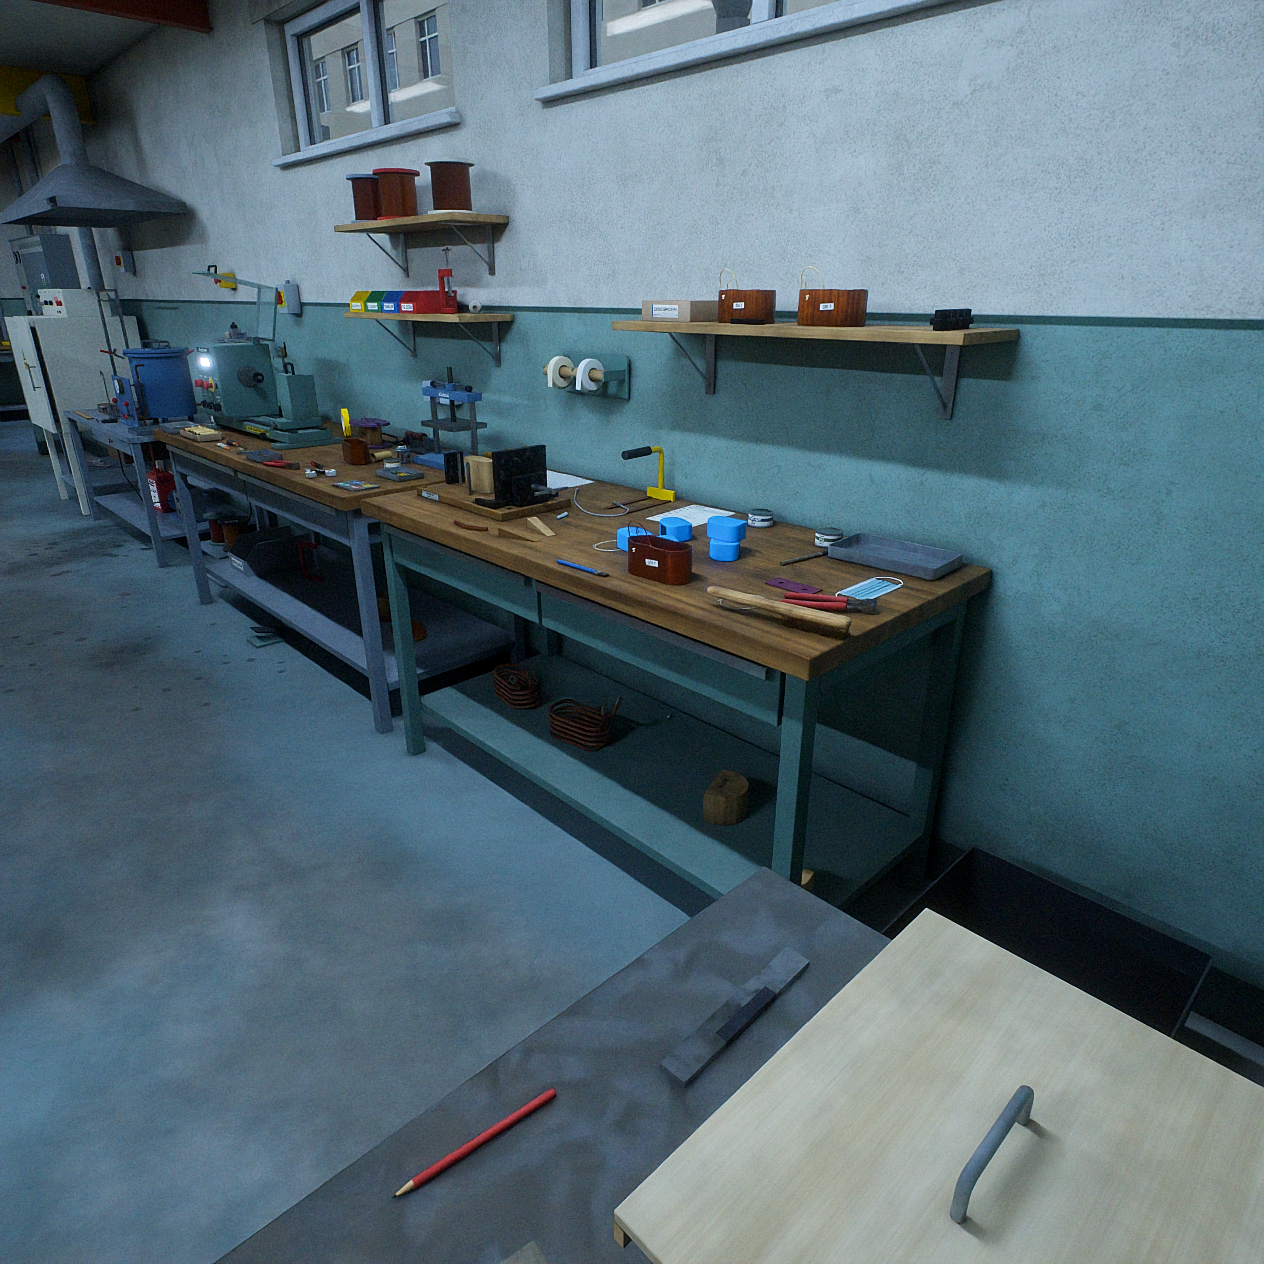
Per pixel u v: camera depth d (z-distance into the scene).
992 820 2.002
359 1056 1.675
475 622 3.381
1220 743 1.603
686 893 2.126
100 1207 1.400
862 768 2.245
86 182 4.433
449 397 2.864
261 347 3.668
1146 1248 0.532
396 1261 0.606
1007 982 0.737
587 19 2.394
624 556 1.927
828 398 2.026
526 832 2.367
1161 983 1.594
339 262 3.573
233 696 3.165
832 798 2.205
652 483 2.543
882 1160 0.587
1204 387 1.475
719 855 1.983
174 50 4.223
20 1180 1.442
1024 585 1.798
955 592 1.731
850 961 0.876
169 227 4.916
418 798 2.526
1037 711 1.851
